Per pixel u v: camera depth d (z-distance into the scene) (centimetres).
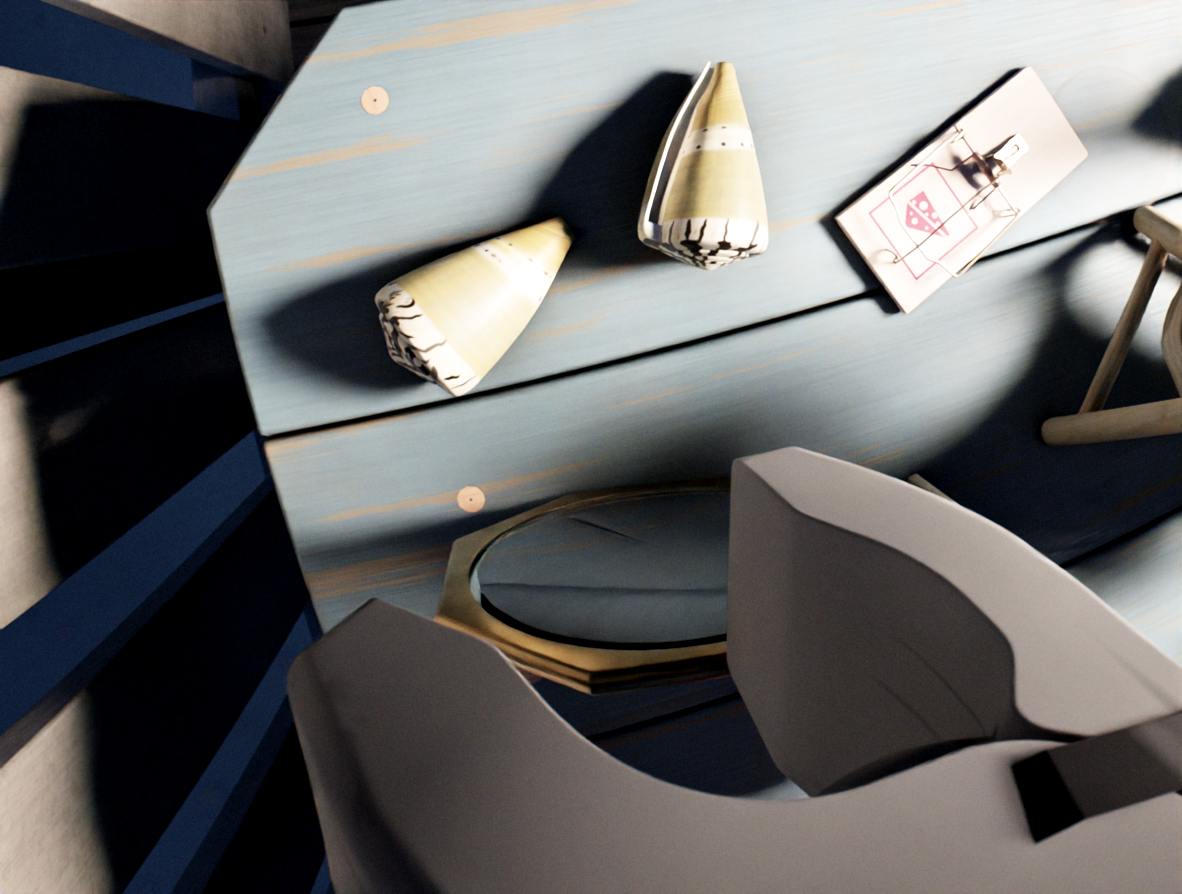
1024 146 34.6
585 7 30.6
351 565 25.2
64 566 29.6
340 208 27.0
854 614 12.9
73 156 37.2
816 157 32.6
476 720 8.5
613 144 30.3
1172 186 37.5
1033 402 34.0
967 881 6.9
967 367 33.3
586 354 29.0
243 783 40.2
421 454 26.7
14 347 32.1
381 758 7.8
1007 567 11.8
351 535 25.4
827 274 32.1
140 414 38.6
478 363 25.1
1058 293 35.0
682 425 29.7
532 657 16.9
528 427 28.0
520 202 29.0
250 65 69.6
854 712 13.2
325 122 27.2
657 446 29.3
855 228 32.1
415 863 6.6
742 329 31.3
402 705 8.6
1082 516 34.1
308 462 25.4
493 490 27.3
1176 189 37.6
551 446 28.1
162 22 51.2
